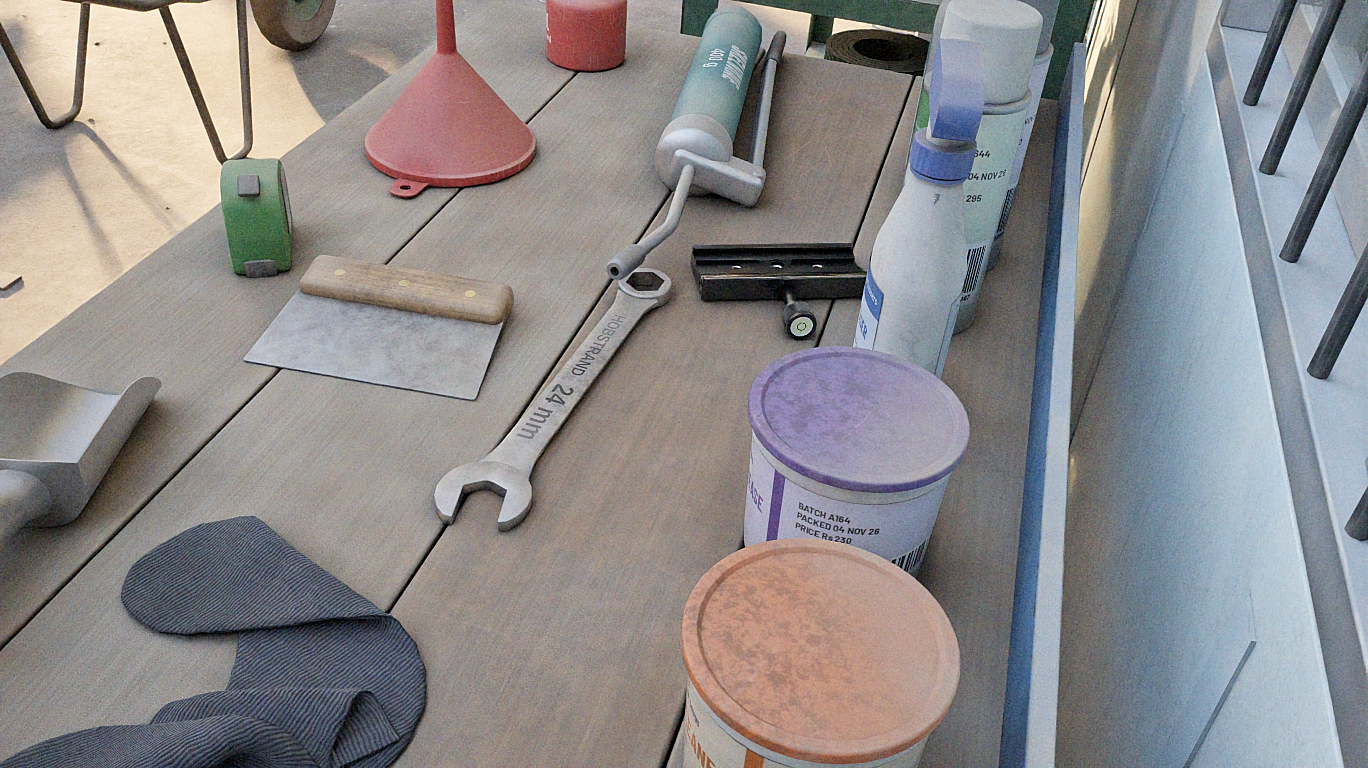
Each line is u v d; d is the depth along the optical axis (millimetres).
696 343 781
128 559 592
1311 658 444
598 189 945
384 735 512
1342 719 405
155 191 2647
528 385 731
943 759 532
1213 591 588
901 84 1169
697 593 474
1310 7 856
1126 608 772
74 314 757
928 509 571
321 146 970
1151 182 1071
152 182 2679
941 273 643
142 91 3059
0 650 546
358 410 700
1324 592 446
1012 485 688
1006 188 762
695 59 1065
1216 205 784
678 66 1164
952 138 604
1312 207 598
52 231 2481
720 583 482
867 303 684
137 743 485
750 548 497
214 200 2634
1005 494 682
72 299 2288
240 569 580
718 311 815
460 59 932
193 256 822
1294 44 850
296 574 573
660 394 734
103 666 539
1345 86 732
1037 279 881
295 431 680
